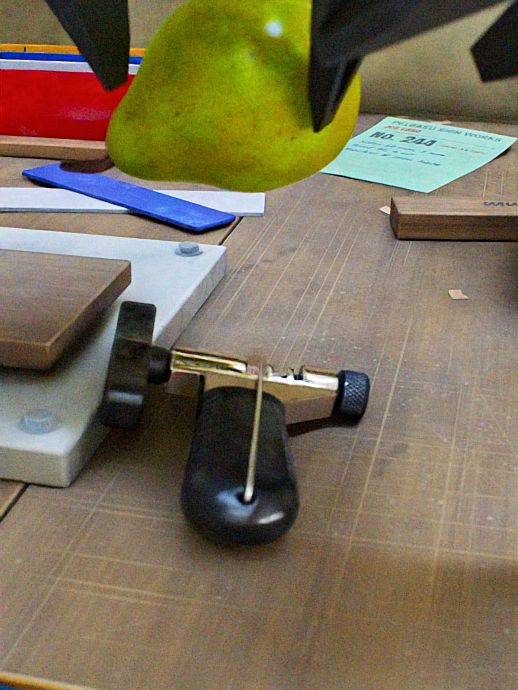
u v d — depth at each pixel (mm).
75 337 405
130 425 364
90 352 419
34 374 401
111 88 332
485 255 575
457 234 592
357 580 316
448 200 606
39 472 356
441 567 322
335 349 463
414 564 324
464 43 858
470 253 577
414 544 333
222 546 331
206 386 378
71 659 281
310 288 526
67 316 403
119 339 389
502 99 872
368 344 468
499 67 245
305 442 390
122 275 450
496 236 593
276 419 363
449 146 778
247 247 578
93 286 430
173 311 458
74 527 338
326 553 328
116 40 327
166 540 333
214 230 602
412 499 357
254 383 387
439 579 317
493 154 762
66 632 291
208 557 325
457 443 391
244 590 311
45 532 335
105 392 360
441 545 333
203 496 320
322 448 386
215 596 308
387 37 199
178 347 392
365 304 509
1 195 648
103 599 305
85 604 303
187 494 324
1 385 392
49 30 925
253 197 651
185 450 383
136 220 616
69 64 751
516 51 240
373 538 336
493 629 296
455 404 419
